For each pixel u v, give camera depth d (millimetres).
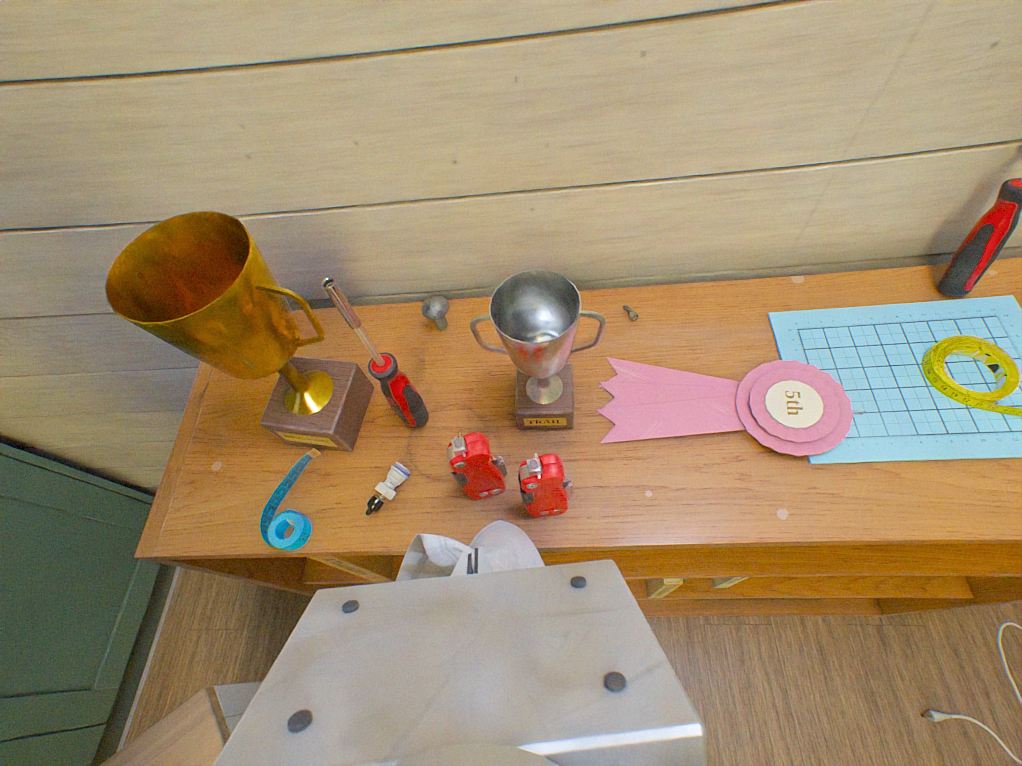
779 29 375
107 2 363
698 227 542
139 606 1312
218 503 523
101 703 1207
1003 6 369
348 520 500
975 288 546
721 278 616
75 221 537
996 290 542
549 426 516
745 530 457
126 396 887
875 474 468
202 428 566
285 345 406
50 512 1114
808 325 542
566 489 437
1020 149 468
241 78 404
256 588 1477
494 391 549
